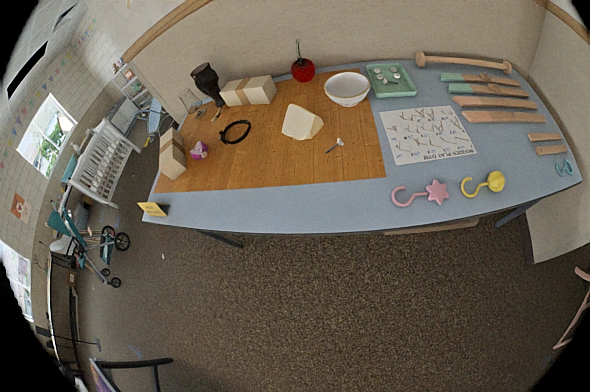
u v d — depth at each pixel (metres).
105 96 2.965
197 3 0.506
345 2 0.540
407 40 0.636
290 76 0.813
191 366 0.787
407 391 0.485
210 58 0.758
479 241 0.831
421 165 0.453
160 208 0.623
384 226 0.407
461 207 0.367
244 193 0.552
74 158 2.038
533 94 0.421
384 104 0.590
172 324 1.003
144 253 1.425
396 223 0.402
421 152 0.470
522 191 0.310
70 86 1.820
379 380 0.592
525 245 0.636
